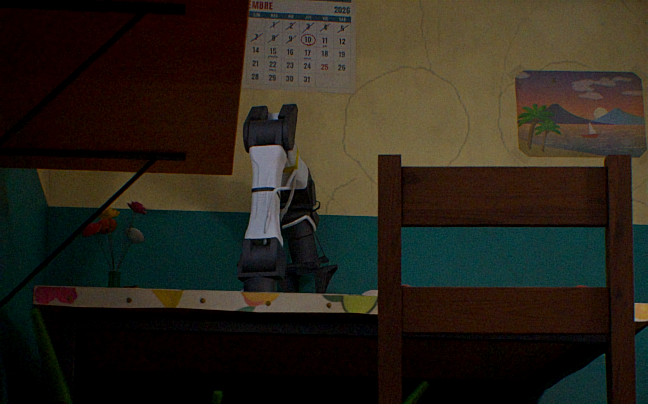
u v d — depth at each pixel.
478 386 3.033
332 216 3.170
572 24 3.319
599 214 2.101
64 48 1.814
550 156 3.243
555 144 3.250
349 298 2.388
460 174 2.112
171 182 3.155
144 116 2.055
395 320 2.081
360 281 3.143
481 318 2.087
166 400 3.050
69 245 3.105
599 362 3.150
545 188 2.107
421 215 2.106
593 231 3.214
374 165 3.203
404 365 2.874
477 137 3.239
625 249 2.085
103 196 3.135
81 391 2.945
